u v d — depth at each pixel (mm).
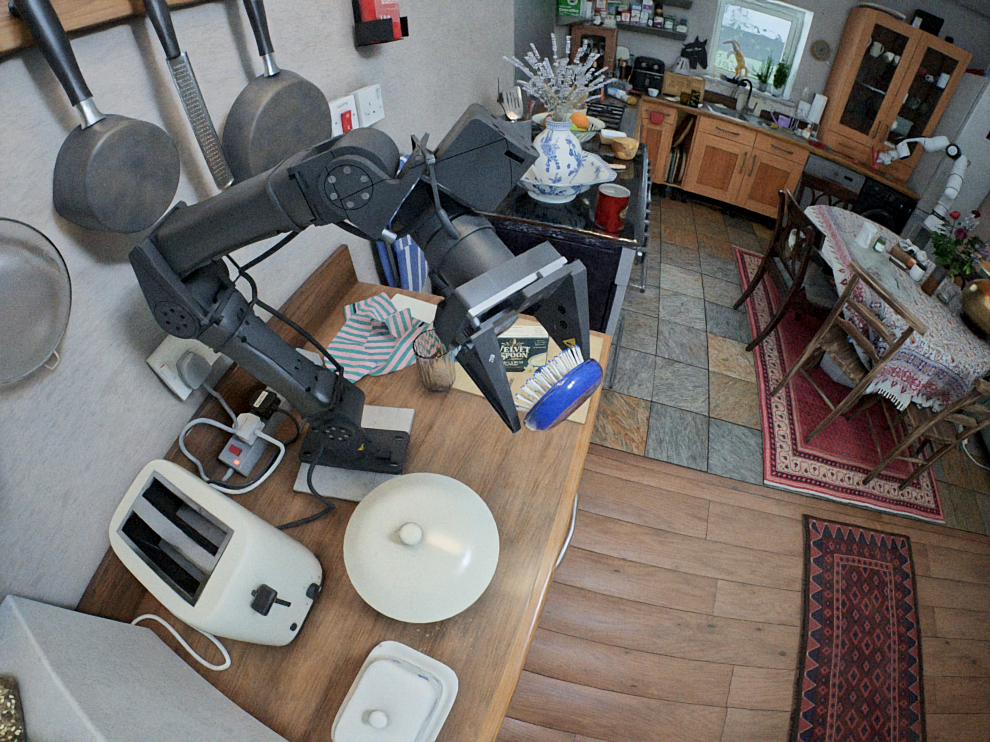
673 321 2120
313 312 788
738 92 2495
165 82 317
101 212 252
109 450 392
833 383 1805
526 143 268
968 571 994
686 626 1147
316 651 428
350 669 417
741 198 2782
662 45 2455
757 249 2676
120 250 354
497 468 612
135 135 250
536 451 630
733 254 2603
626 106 2067
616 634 1158
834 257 1338
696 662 1056
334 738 309
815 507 1373
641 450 1623
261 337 409
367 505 458
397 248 928
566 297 319
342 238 836
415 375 732
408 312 819
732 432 1654
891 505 1302
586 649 1133
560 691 1043
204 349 515
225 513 367
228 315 362
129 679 244
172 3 255
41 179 224
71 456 330
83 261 306
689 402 1770
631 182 1237
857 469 1455
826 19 1660
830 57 1866
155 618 415
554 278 288
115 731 163
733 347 1993
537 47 1681
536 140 1010
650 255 2536
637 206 1114
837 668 917
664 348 1989
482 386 315
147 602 434
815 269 1619
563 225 1024
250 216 267
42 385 282
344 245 831
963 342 1011
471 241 287
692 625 1146
